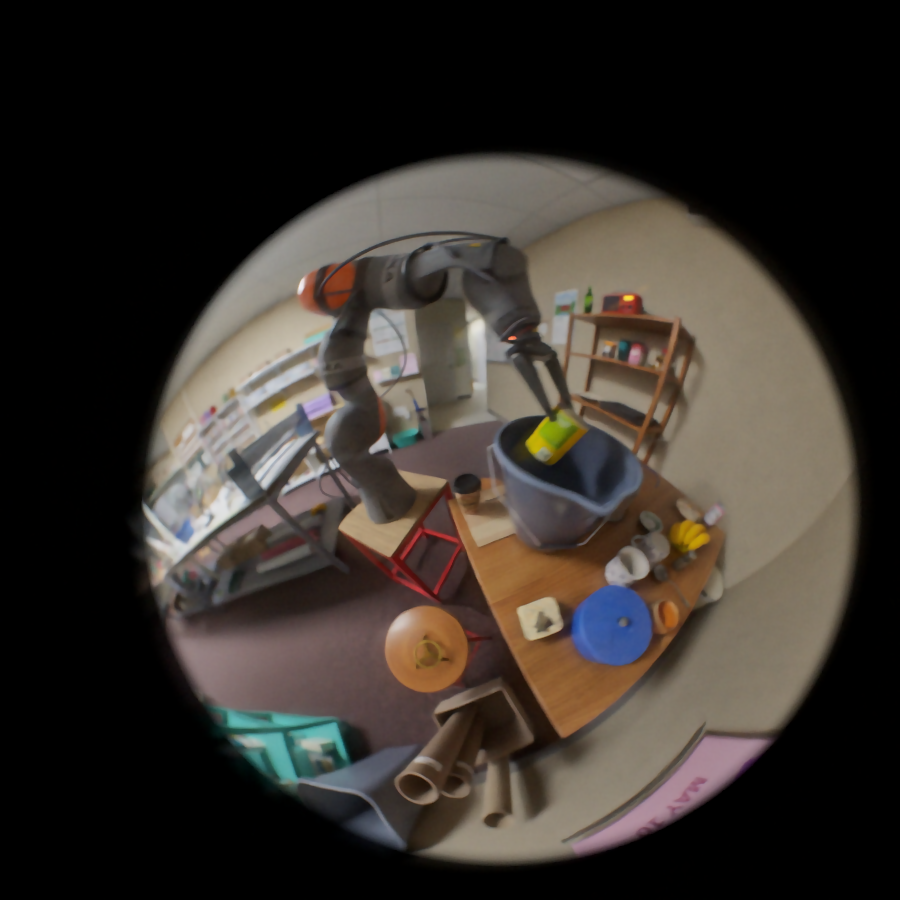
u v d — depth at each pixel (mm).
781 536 286
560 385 306
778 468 275
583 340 1096
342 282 108
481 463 2109
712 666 296
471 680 729
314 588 975
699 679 300
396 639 512
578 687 248
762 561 398
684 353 530
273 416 1235
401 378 1991
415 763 130
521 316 206
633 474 304
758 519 426
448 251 109
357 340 266
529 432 441
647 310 547
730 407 439
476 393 4901
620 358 864
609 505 227
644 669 246
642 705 415
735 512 565
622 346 798
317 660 623
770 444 290
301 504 1645
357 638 805
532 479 253
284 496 1774
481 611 1014
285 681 413
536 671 280
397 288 162
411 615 582
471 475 514
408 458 2241
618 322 670
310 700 410
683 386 642
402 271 133
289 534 1015
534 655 303
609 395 1163
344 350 253
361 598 997
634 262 352
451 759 182
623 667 261
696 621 685
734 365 311
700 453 706
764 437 312
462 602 1049
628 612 288
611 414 950
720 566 681
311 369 1237
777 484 294
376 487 563
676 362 603
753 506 450
